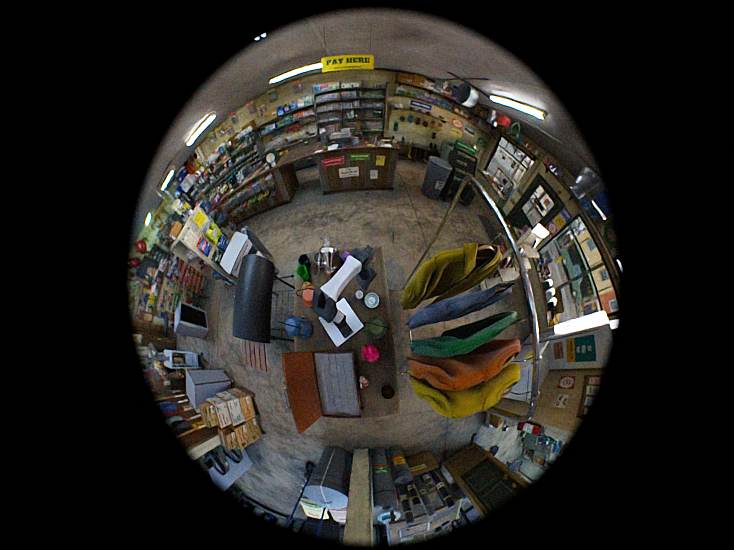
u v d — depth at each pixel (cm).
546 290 127.5
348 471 52.3
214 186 160.7
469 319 170.8
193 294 114.4
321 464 52.4
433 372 47.0
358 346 85.0
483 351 51.0
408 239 212.8
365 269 68.1
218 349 112.8
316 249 198.6
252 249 126.8
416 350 63.1
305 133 214.6
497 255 43.1
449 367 44.1
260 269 88.1
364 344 85.7
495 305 179.7
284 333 151.7
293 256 192.9
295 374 53.1
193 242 48.9
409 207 241.1
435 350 43.1
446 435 98.3
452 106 140.1
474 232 236.2
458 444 84.2
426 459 69.9
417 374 62.1
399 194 254.4
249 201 183.1
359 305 94.9
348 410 63.5
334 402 64.2
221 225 191.6
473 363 42.1
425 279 55.4
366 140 177.9
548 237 114.4
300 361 61.3
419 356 86.8
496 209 31.3
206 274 100.1
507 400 82.1
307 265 99.0
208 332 117.0
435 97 127.4
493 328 32.6
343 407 64.2
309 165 295.9
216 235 87.2
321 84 93.5
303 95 106.2
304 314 89.9
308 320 88.7
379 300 96.9
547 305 115.9
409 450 91.8
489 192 272.8
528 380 58.3
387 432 109.0
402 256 201.0
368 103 161.1
